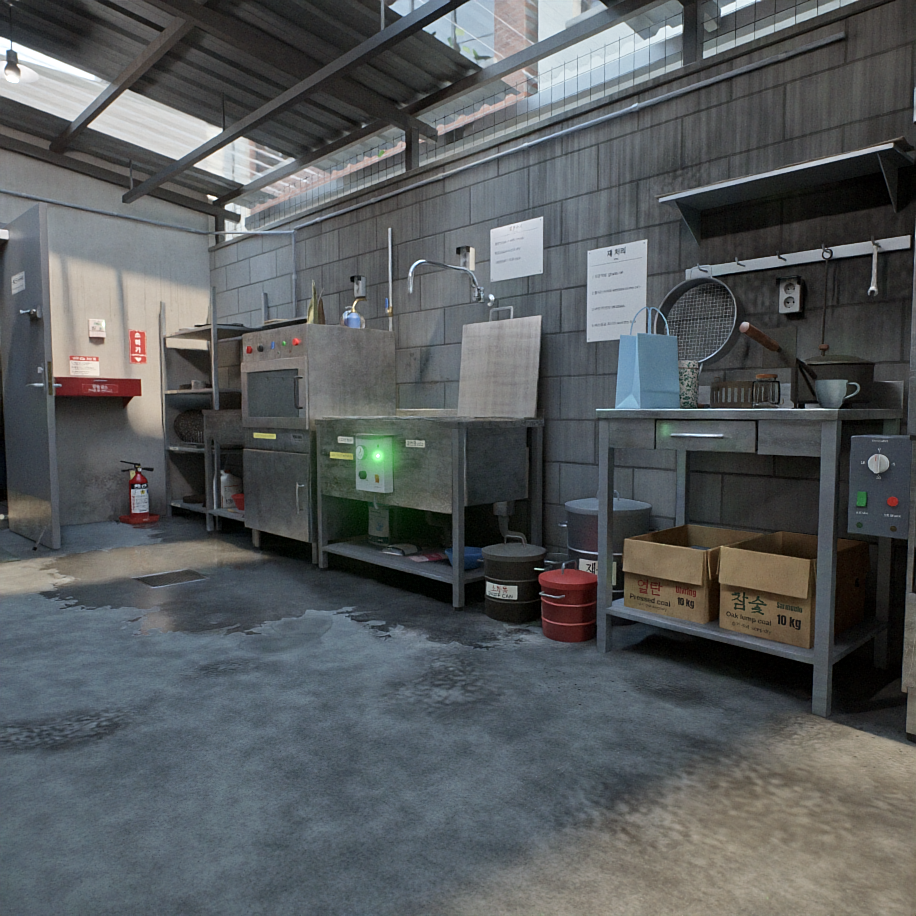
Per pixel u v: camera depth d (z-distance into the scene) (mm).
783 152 2540
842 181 2405
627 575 2492
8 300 4721
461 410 3659
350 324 4032
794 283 2501
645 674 2295
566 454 3317
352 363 3935
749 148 2627
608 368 3125
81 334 5286
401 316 4141
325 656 2468
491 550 2900
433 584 3481
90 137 4936
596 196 3125
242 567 3861
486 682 2231
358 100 3815
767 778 1645
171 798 1566
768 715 1984
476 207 3658
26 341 4478
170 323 5731
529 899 1241
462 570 3015
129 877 1300
